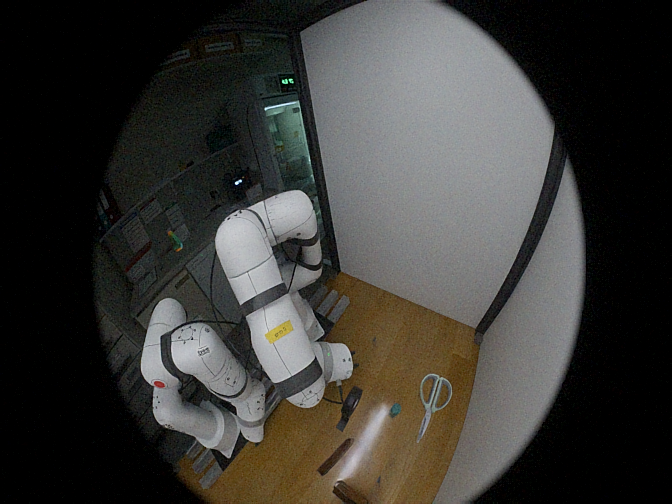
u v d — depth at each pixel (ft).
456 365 1.575
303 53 1.200
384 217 1.837
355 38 0.927
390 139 1.334
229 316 4.962
